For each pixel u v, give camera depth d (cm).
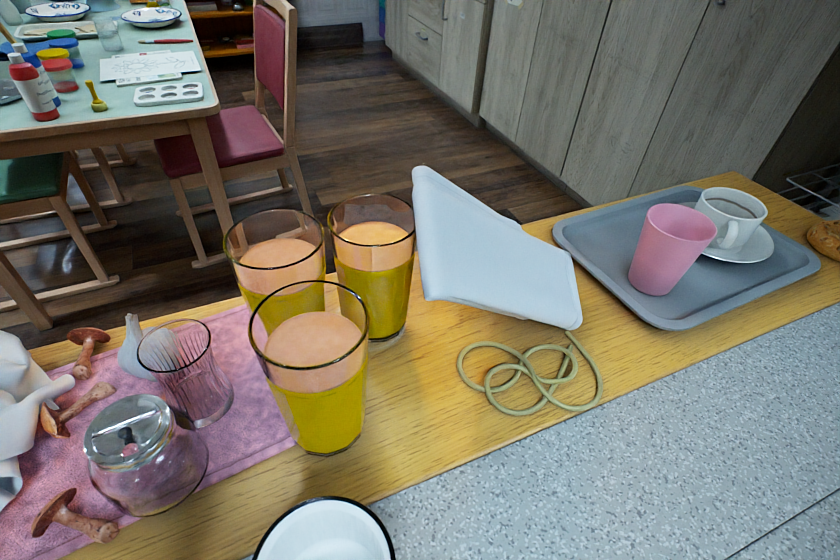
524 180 253.6
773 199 77.4
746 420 46.3
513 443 43.6
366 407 45.8
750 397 48.3
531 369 48.4
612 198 208.3
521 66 242.6
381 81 353.3
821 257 66.2
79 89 139.3
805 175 164.6
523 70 242.0
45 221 211.2
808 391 49.2
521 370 49.0
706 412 46.8
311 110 310.2
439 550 36.6
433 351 51.3
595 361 51.1
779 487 41.4
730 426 45.7
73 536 36.0
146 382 46.4
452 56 293.2
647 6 169.3
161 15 195.4
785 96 136.8
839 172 167.4
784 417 46.7
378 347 51.4
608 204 74.4
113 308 173.9
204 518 37.7
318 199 232.6
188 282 185.7
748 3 139.6
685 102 165.2
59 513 35.2
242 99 319.4
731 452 43.7
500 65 258.9
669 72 167.9
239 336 51.2
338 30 407.9
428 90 343.5
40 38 167.5
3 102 127.6
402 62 380.2
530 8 225.3
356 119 302.4
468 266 42.1
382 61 386.7
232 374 47.5
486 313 55.8
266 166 178.9
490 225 45.8
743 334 54.8
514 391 47.8
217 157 168.0
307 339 36.6
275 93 175.8
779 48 135.2
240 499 38.9
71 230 162.5
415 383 48.1
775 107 139.8
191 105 134.1
